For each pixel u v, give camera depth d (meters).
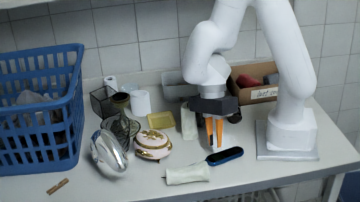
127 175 1.021
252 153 1.069
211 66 0.951
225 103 0.953
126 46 1.372
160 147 1.034
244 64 1.449
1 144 1.116
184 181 0.961
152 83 1.431
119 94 1.163
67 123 0.939
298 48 0.797
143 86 1.435
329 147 1.064
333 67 1.567
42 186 0.993
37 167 1.016
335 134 1.114
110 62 1.396
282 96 0.992
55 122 1.028
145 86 1.434
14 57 1.168
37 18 1.257
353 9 1.428
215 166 1.033
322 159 1.023
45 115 0.901
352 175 1.841
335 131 1.127
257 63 1.398
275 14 0.763
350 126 1.777
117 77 1.394
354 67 1.586
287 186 1.937
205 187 0.966
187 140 1.139
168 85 1.356
